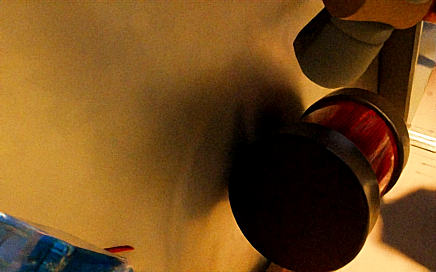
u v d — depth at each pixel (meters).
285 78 0.229
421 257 0.439
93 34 0.110
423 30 0.441
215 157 0.185
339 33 0.078
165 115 0.146
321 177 0.181
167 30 0.135
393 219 0.466
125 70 0.124
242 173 0.195
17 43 0.093
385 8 0.073
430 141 0.330
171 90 0.145
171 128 0.151
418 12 0.079
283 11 0.204
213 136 0.178
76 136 0.114
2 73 0.092
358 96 0.245
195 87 0.157
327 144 0.182
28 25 0.094
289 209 0.191
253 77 0.196
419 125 0.556
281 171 0.187
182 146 0.160
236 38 0.173
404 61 0.397
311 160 0.181
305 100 0.266
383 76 0.428
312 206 0.187
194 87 0.157
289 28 0.215
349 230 0.185
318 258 0.195
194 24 0.146
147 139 0.141
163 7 0.130
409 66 0.398
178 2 0.136
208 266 0.209
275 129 0.200
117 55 0.119
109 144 0.126
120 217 0.140
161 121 0.145
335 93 0.252
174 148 0.156
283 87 0.230
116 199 0.136
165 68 0.139
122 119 0.128
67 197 0.118
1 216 0.099
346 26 0.077
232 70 0.177
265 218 0.197
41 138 0.105
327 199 0.183
